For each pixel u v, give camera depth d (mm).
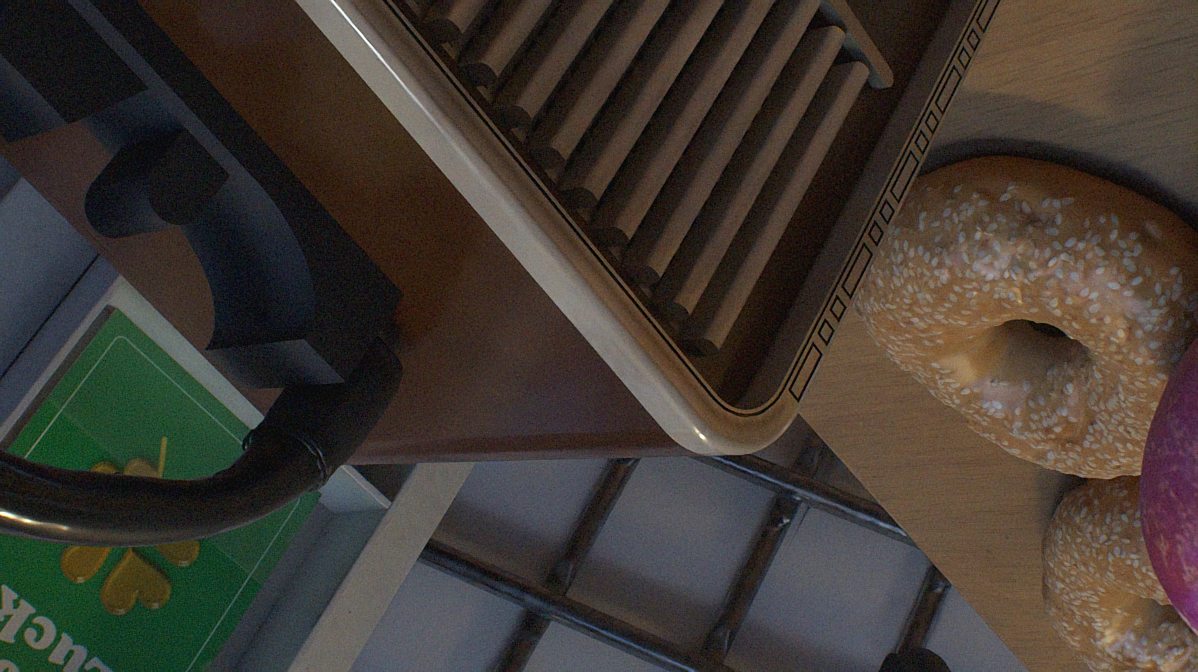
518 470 1763
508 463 1768
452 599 1685
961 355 399
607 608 1674
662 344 232
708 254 244
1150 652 455
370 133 217
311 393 242
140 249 271
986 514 484
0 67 212
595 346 231
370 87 209
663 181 238
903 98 281
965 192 365
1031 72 352
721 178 255
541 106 224
